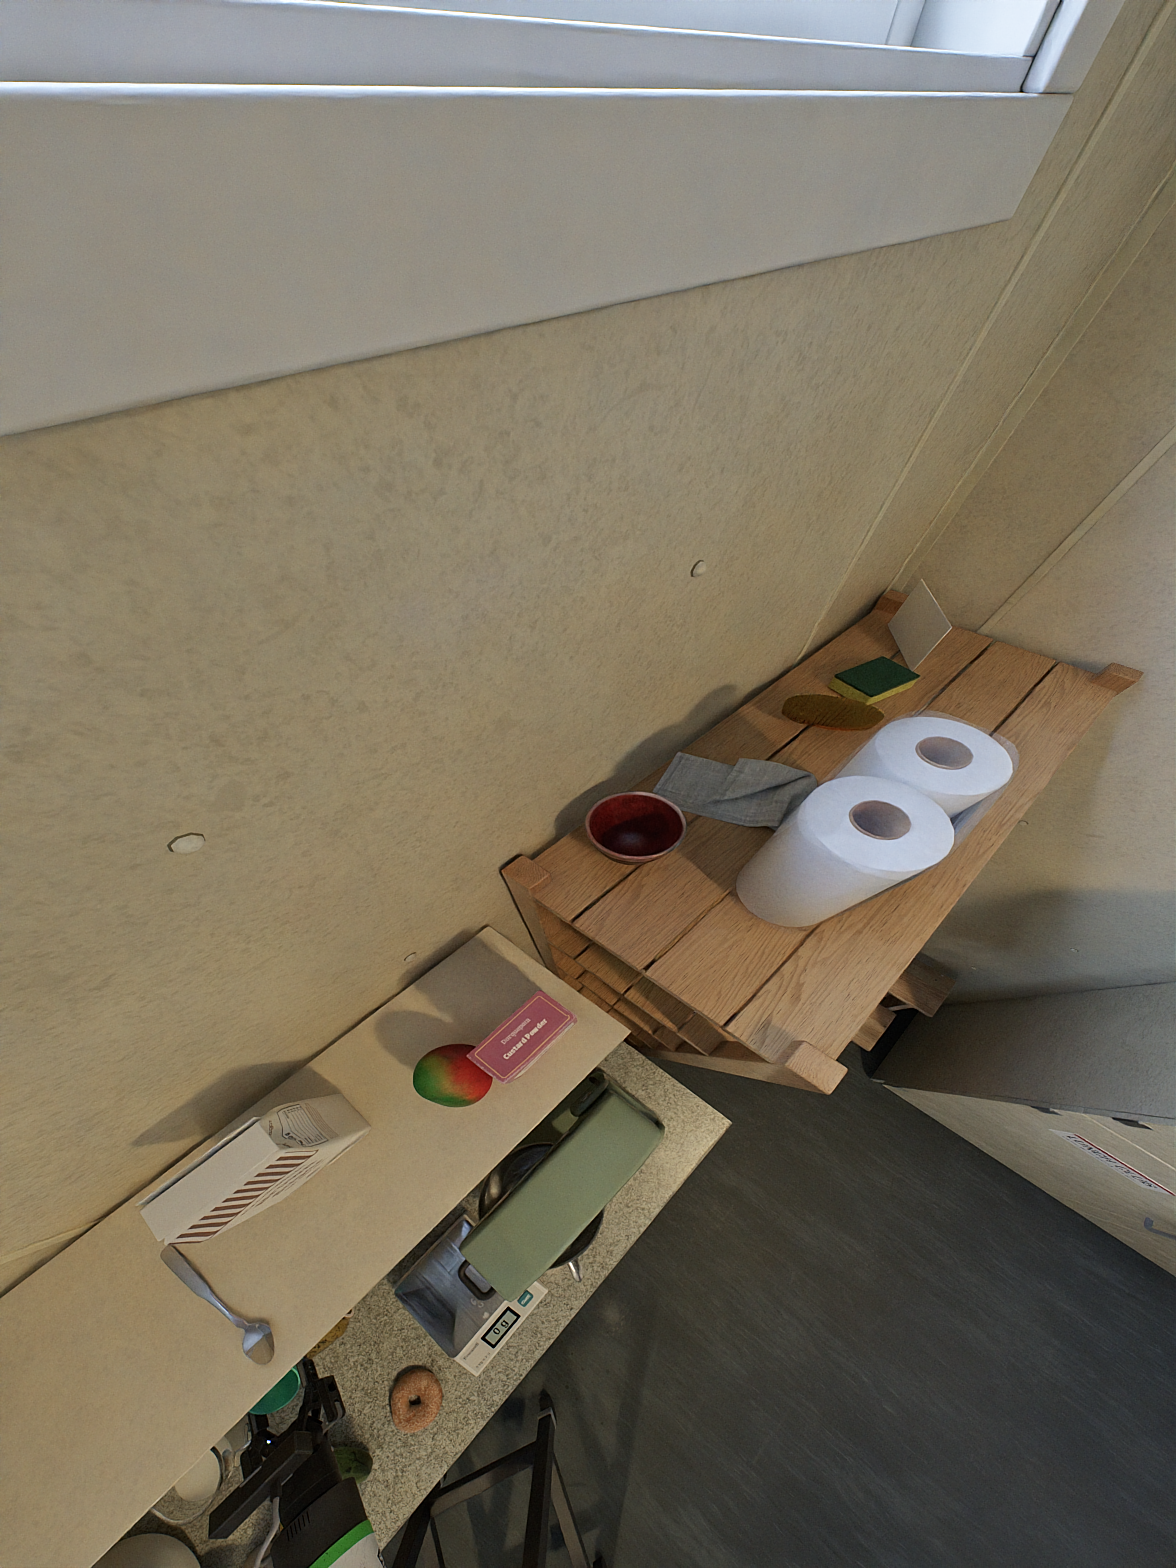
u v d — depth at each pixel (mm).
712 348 267
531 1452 1339
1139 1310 1638
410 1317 1022
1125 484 666
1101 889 1177
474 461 222
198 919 311
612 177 168
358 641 247
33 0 96
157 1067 400
